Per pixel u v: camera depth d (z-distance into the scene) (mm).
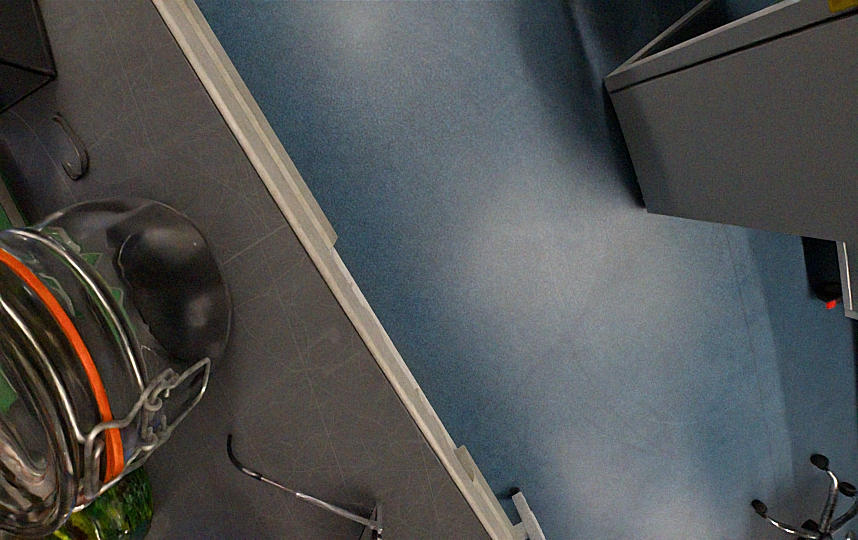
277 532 211
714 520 1172
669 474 1130
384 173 958
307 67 904
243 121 163
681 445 1091
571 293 989
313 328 168
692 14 712
